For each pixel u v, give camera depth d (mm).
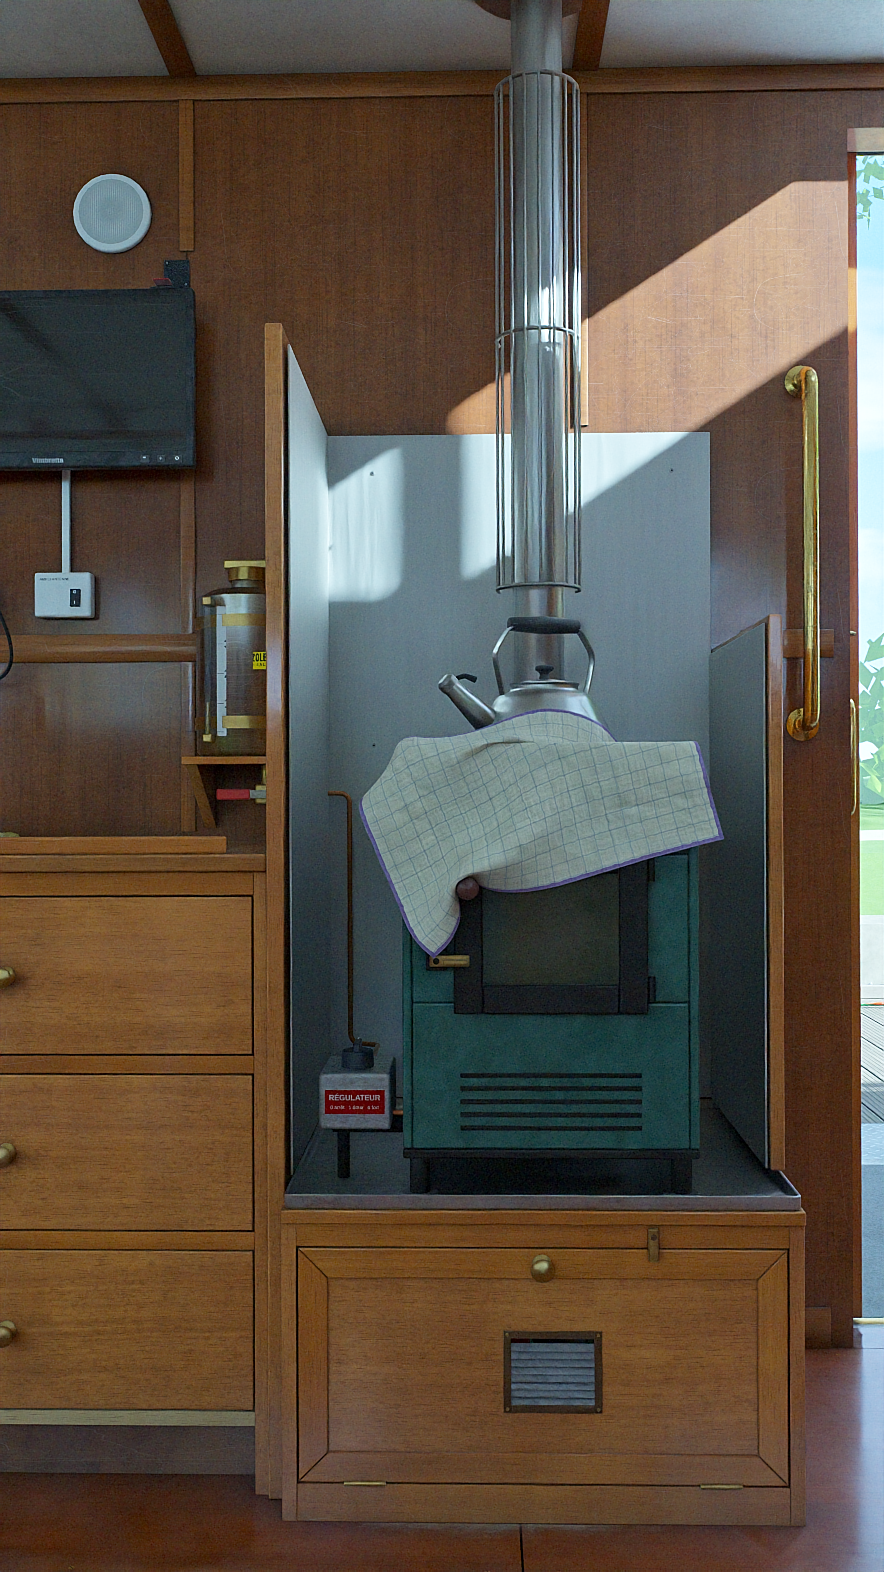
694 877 1642
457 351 2154
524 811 1615
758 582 2140
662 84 2141
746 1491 1618
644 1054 1643
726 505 2142
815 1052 2136
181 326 2075
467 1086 1647
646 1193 1674
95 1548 1574
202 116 2166
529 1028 1647
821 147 2140
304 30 2037
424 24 2022
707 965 2129
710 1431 1623
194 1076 1697
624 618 2134
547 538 1876
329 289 2160
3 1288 1702
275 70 2149
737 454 2142
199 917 1698
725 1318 1623
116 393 2077
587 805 1633
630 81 2143
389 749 2143
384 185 2158
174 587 2164
